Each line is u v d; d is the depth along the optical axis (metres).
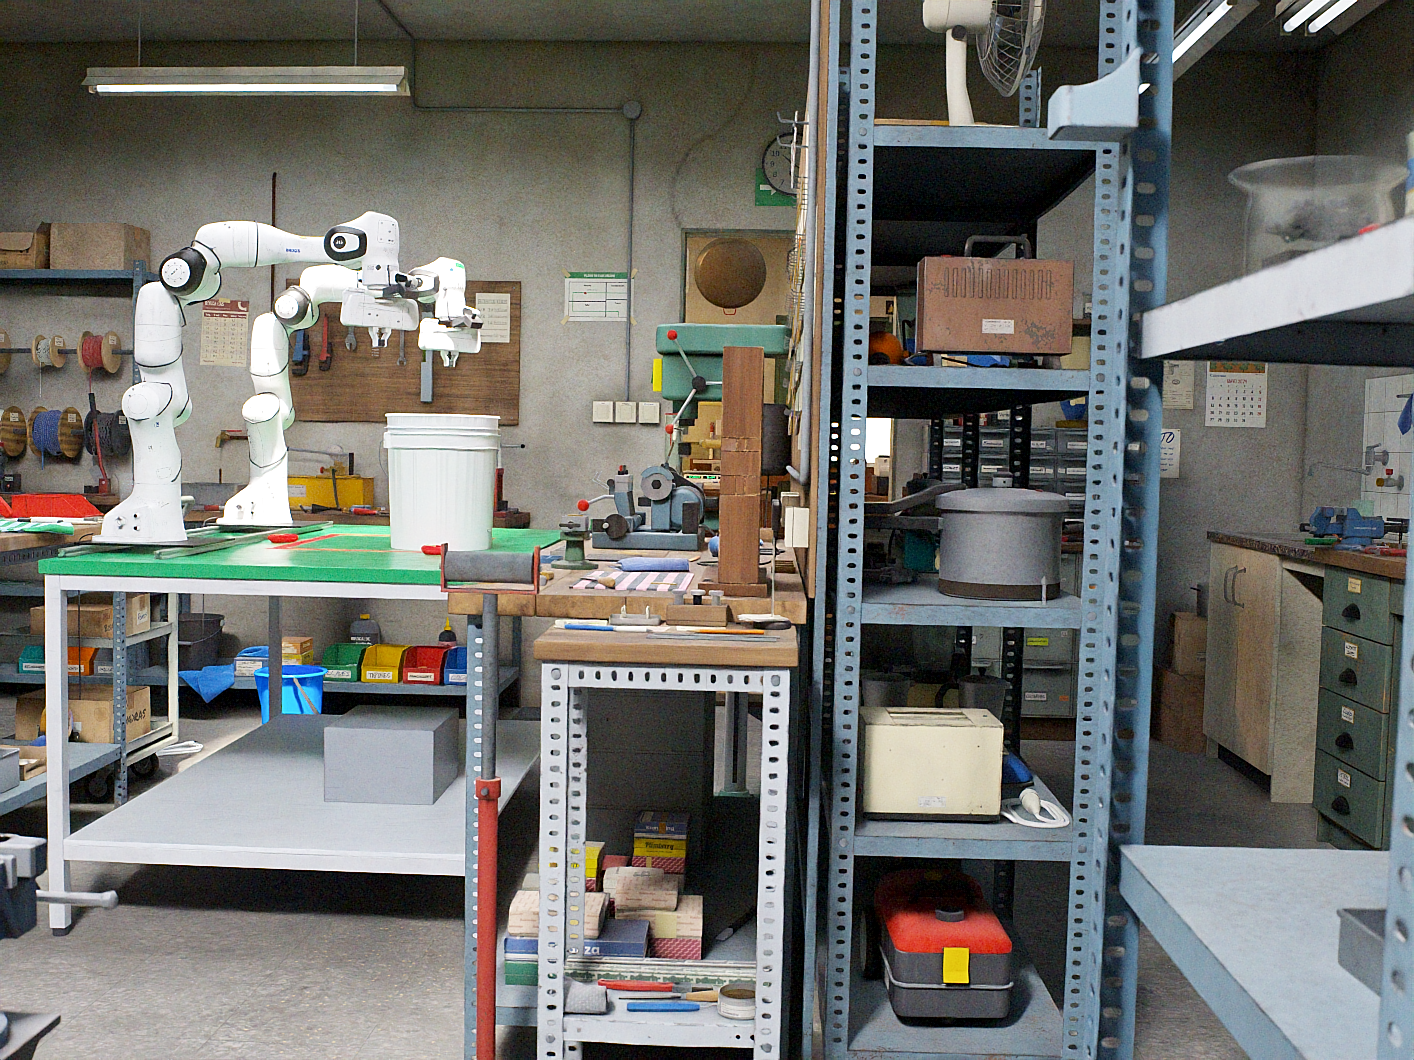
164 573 3.270
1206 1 4.471
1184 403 6.271
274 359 4.414
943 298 2.578
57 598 3.291
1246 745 5.157
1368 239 0.689
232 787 3.876
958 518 2.589
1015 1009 2.730
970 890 2.748
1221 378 6.257
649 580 2.762
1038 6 2.506
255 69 5.443
